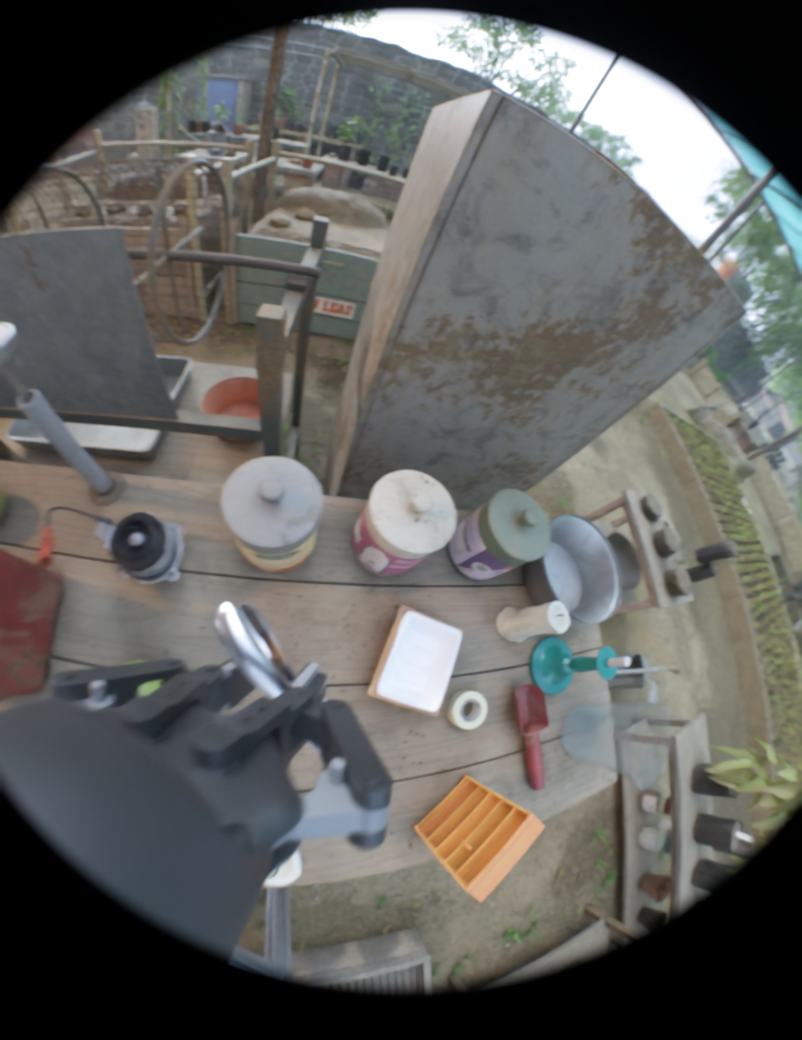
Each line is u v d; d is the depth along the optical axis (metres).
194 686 0.093
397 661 0.376
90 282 0.234
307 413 1.514
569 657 0.435
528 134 0.167
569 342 0.392
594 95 1.580
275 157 1.280
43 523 0.293
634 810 0.973
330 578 0.420
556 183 0.206
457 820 0.278
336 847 0.256
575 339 0.386
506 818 0.235
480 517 0.417
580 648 0.501
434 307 0.349
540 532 0.409
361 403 0.538
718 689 1.674
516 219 0.245
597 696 0.466
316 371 1.662
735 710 1.648
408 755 0.341
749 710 1.631
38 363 0.303
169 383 0.809
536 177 0.203
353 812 0.062
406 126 3.371
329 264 1.380
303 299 0.511
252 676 0.133
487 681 0.422
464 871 0.196
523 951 0.594
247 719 0.083
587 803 1.037
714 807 1.172
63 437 0.239
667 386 4.464
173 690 0.086
